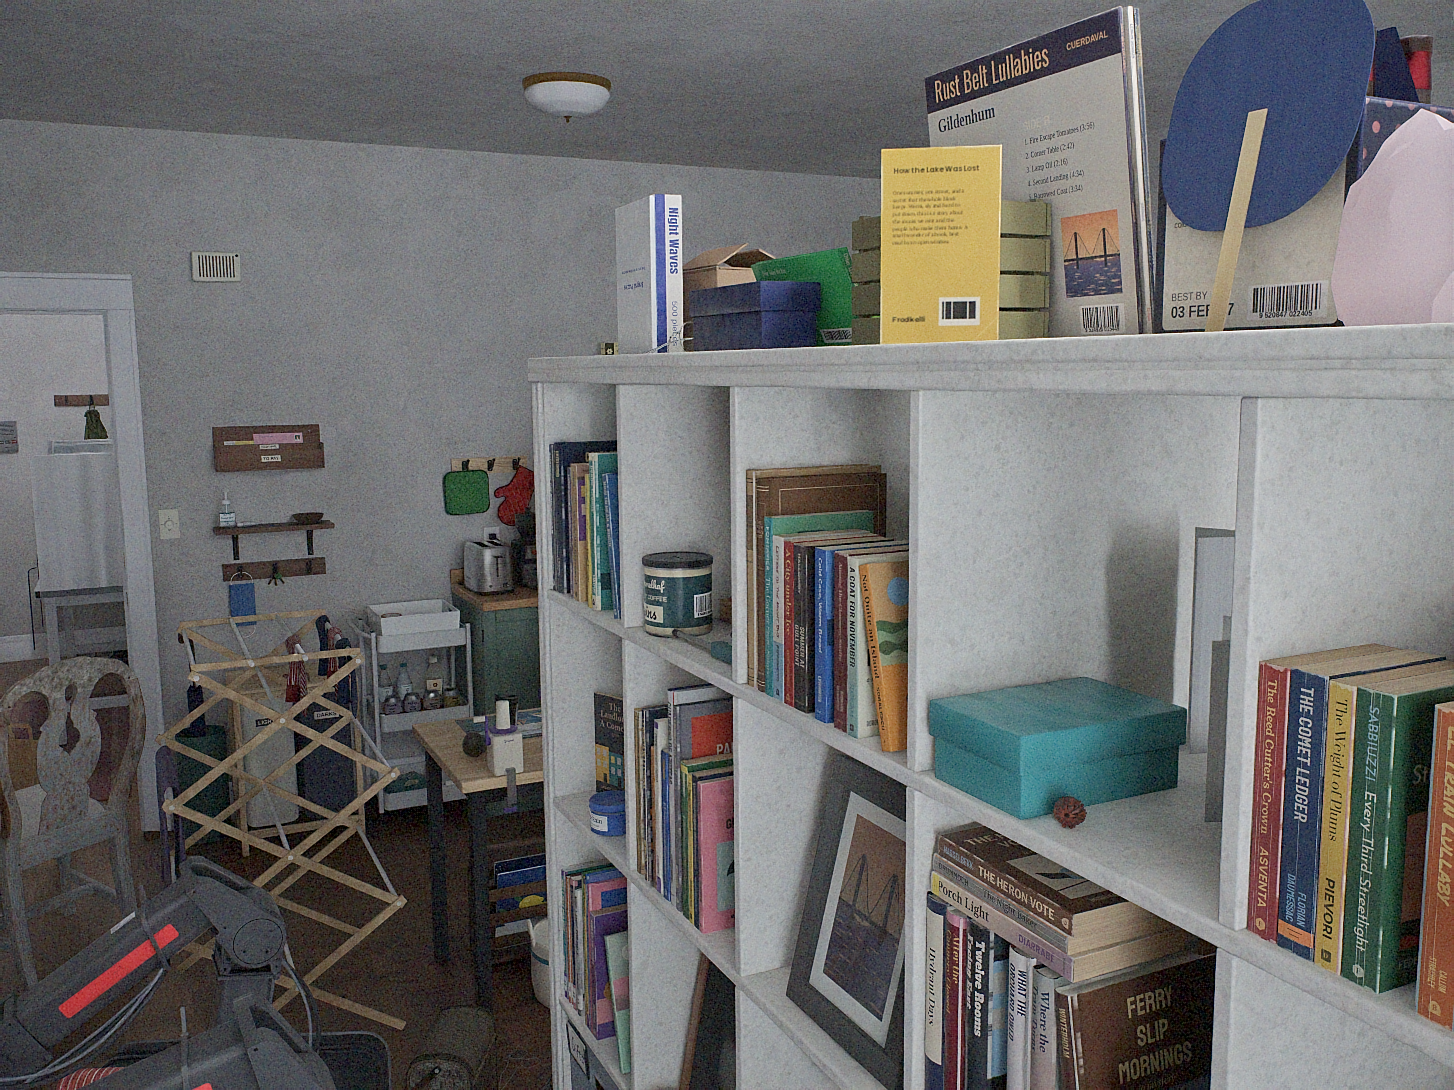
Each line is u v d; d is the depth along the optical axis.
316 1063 1.019
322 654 3.230
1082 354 0.860
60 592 5.947
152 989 1.235
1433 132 0.826
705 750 1.621
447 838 4.830
